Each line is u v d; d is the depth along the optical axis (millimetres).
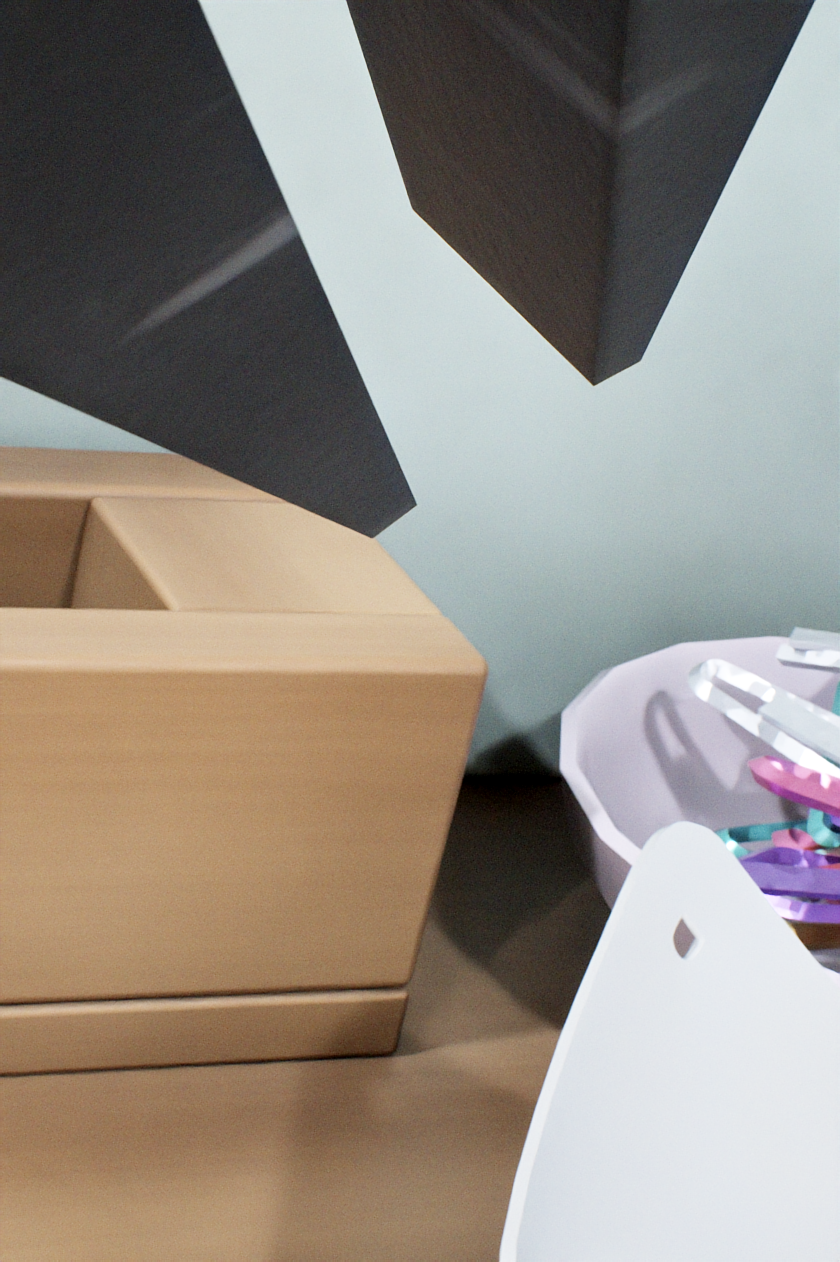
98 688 283
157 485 323
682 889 267
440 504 358
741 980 268
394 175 335
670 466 368
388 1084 314
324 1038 314
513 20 75
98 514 316
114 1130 296
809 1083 269
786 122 352
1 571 318
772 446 373
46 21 56
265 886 302
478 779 381
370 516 80
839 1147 268
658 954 262
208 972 304
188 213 64
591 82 72
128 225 63
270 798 297
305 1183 295
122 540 310
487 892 355
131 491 321
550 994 337
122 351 66
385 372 347
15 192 59
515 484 361
